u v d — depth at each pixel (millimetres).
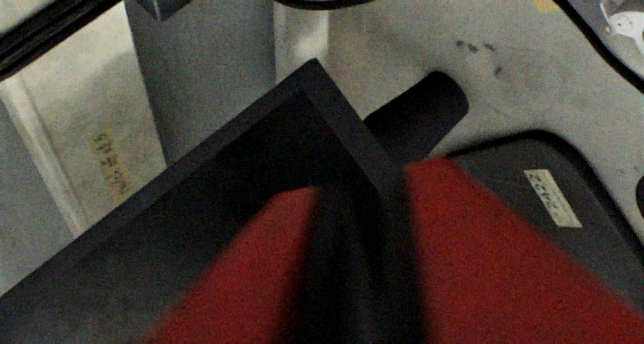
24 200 710
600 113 575
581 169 614
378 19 718
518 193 691
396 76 754
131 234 560
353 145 612
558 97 599
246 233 59
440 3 638
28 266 783
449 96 679
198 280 570
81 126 638
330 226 59
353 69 806
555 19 552
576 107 591
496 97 657
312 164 602
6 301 531
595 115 581
